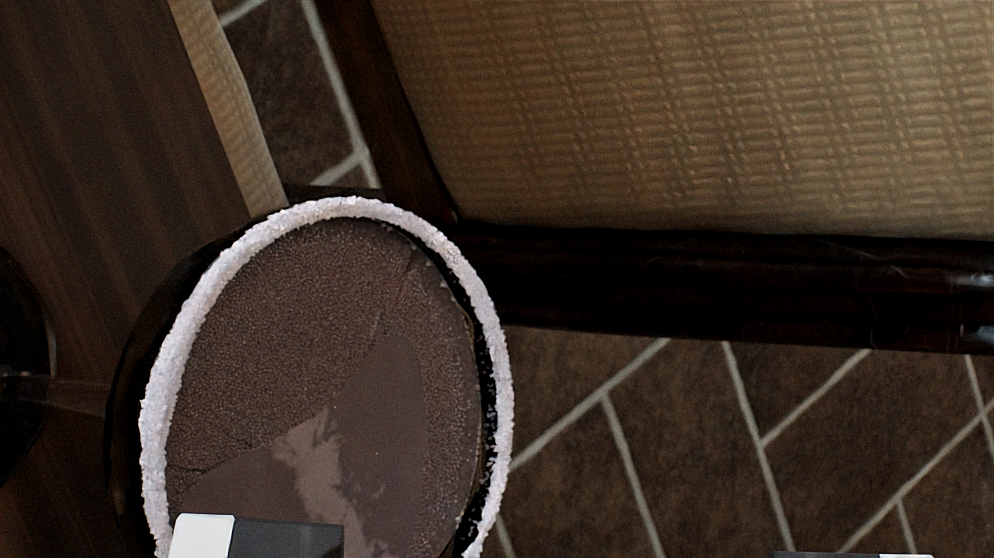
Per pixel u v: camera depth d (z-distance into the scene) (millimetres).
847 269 1074
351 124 1896
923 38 1019
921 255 1063
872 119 1047
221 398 643
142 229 824
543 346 2037
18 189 792
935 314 1070
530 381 2029
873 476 2324
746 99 1069
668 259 1112
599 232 1137
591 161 1118
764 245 1096
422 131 1165
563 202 1138
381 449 680
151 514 618
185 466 636
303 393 661
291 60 1856
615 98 1097
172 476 634
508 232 1163
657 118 1092
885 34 1026
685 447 2154
